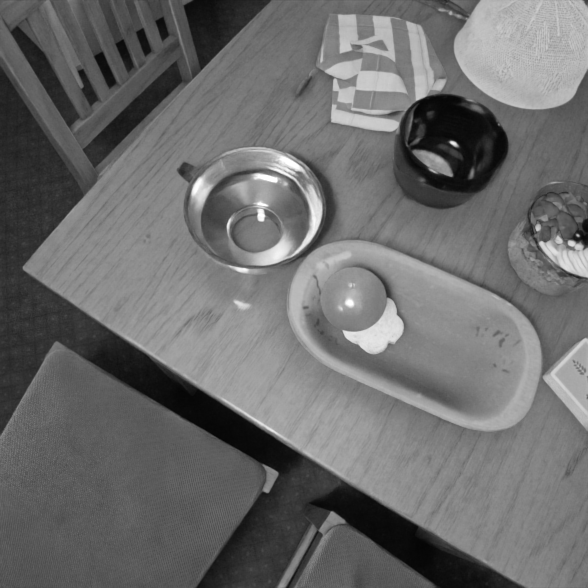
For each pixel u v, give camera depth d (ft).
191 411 3.911
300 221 1.685
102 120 2.842
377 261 1.574
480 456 1.518
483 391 1.498
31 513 2.212
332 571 2.227
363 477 1.484
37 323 4.108
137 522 2.228
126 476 2.299
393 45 2.031
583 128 2.018
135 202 1.785
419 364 1.579
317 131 1.933
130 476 2.301
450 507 1.461
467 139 1.804
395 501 1.462
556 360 1.641
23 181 4.598
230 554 3.550
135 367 4.015
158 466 2.332
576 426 1.562
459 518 1.450
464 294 1.537
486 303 1.528
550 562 1.409
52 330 4.093
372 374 1.433
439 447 1.524
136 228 1.748
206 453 2.395
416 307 1.609
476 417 1.398
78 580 2.124
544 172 1.919
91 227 1.743
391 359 1.571
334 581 2.206
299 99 1.988
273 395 1.561
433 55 2.043
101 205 1.776
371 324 1.452
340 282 1.430
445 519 1.448
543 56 1.830
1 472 2.299
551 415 1.573
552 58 1.832
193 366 1.583
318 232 1.530
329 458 1.500
